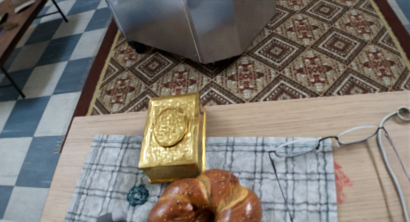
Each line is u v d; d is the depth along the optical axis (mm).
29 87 1799
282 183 316
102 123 427
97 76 1697
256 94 1384
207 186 297
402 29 1468
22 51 2122
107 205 339
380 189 291
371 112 351
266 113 382
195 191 292
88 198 349
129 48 1803
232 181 293
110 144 395
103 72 1708
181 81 1532
